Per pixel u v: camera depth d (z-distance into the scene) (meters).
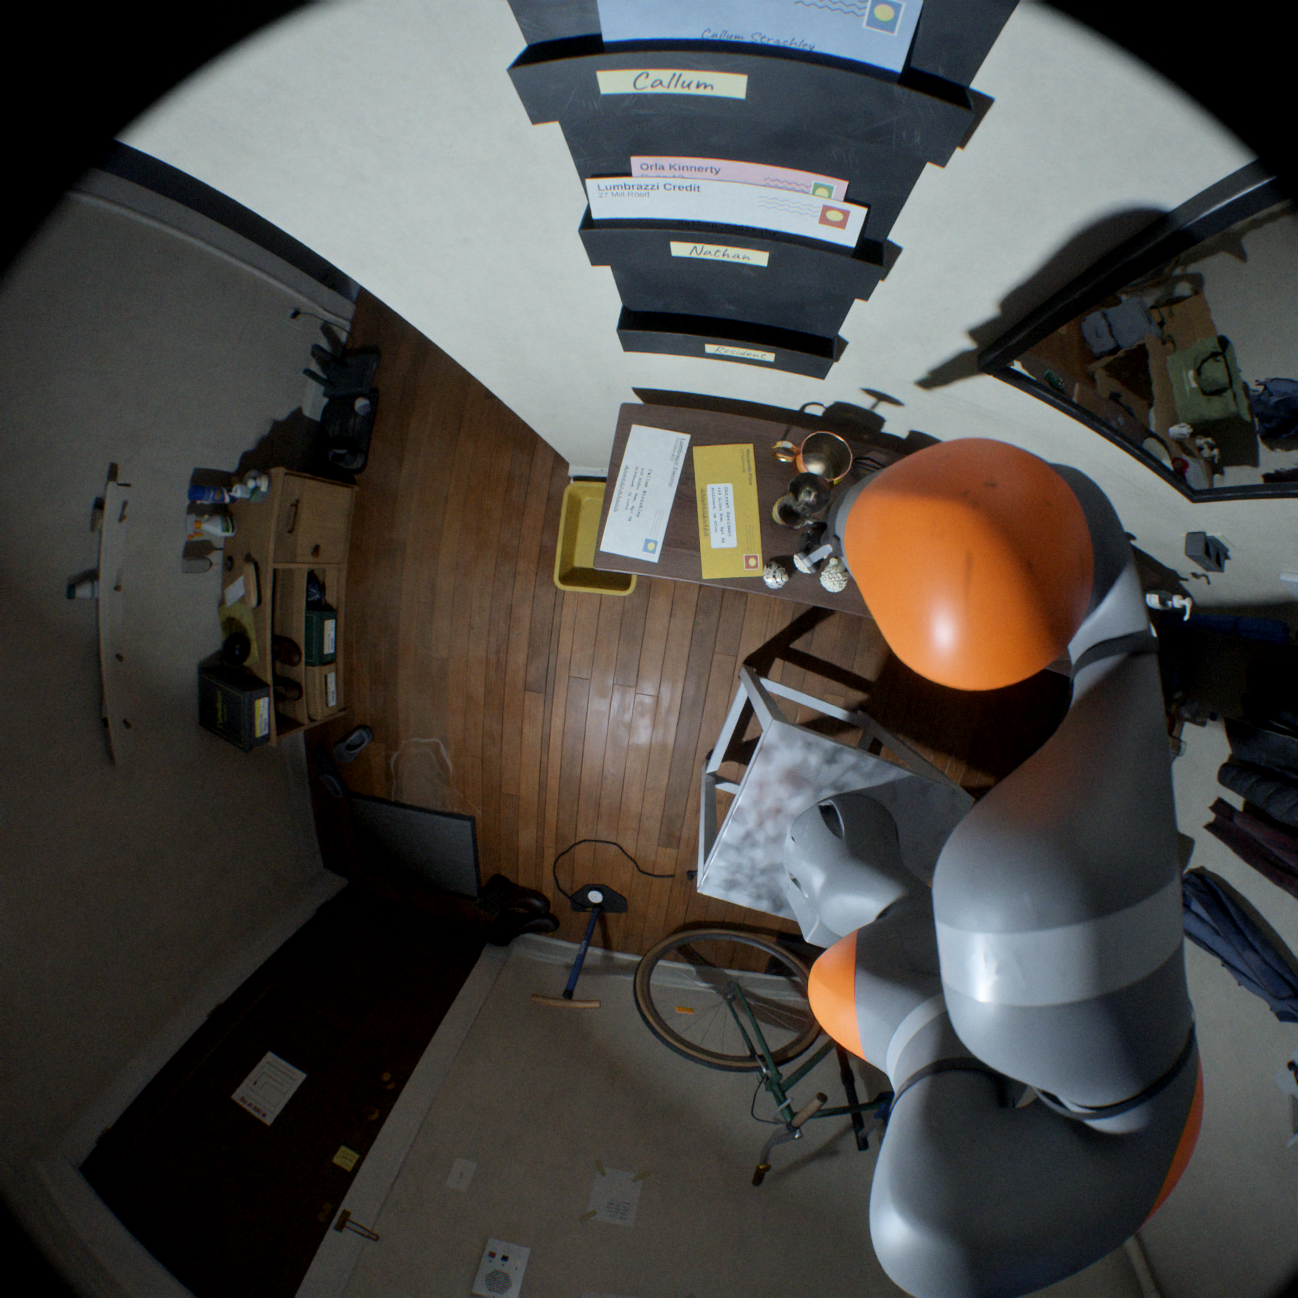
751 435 0.705
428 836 1.905
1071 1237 0.083
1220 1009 0.639
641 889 1.904
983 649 0.164
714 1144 1.178
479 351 0.562
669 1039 1.254
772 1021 1.759
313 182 0.115
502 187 0.204
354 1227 0.595
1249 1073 0.401
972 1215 0.124
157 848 0.994
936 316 0.329
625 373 0.653
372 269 0.290
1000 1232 0.106
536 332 0.512
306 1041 1.145
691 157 0.175
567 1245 0.767
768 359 0.477
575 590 1.455
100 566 0.583
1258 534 0.314
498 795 1.824
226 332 0.696
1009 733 1.610
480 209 0.231
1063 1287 0.390
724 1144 1.180
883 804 0.860
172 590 0.953
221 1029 0.983
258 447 1.128
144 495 0.703
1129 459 0.407
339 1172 0.748
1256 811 0.712
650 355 0.580
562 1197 0.919
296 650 1.398
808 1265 0.741
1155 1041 0.103
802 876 0.816
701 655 1.615
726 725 1.467
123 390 0.429
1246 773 0.707
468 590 1.593
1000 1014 0.146
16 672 0.362
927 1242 0.125
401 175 0.153
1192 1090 0.092
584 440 1.061
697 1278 0.709
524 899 1.890
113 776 0.794
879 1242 0.151
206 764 1.253
